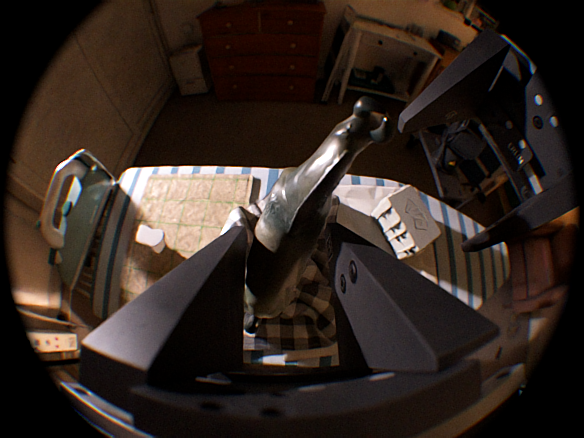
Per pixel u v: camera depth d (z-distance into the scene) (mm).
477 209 1351
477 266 315
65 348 624
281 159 1424
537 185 67
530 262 786
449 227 345
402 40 976
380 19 1101
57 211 700
